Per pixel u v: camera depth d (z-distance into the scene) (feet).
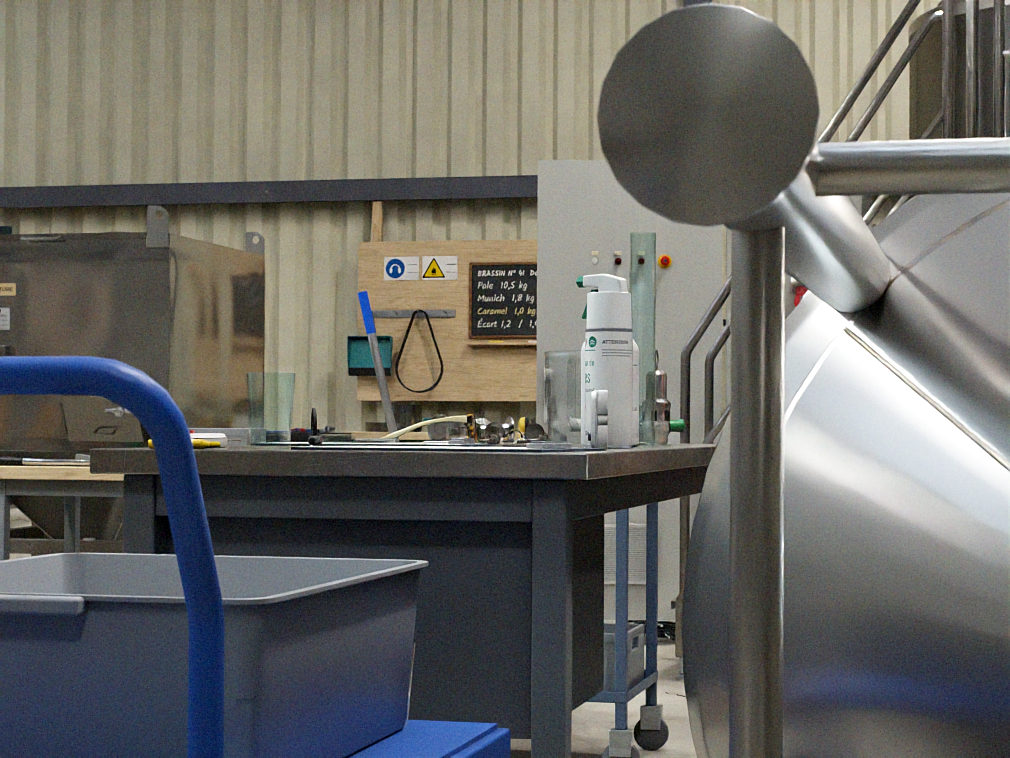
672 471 10.252
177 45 38.742
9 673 5.531
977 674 5.559
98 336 27.238
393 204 37.545
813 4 35.912
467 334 36.771
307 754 5.854
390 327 37.106
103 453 7.942
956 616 5.670
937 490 5.915
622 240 28.898
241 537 8.060
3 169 39.362
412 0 37.694
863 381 6.454
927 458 6.019
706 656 6.882
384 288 37.150
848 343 6.627
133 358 27.125
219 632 4.547
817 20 35.850
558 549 7.619
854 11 35.706
